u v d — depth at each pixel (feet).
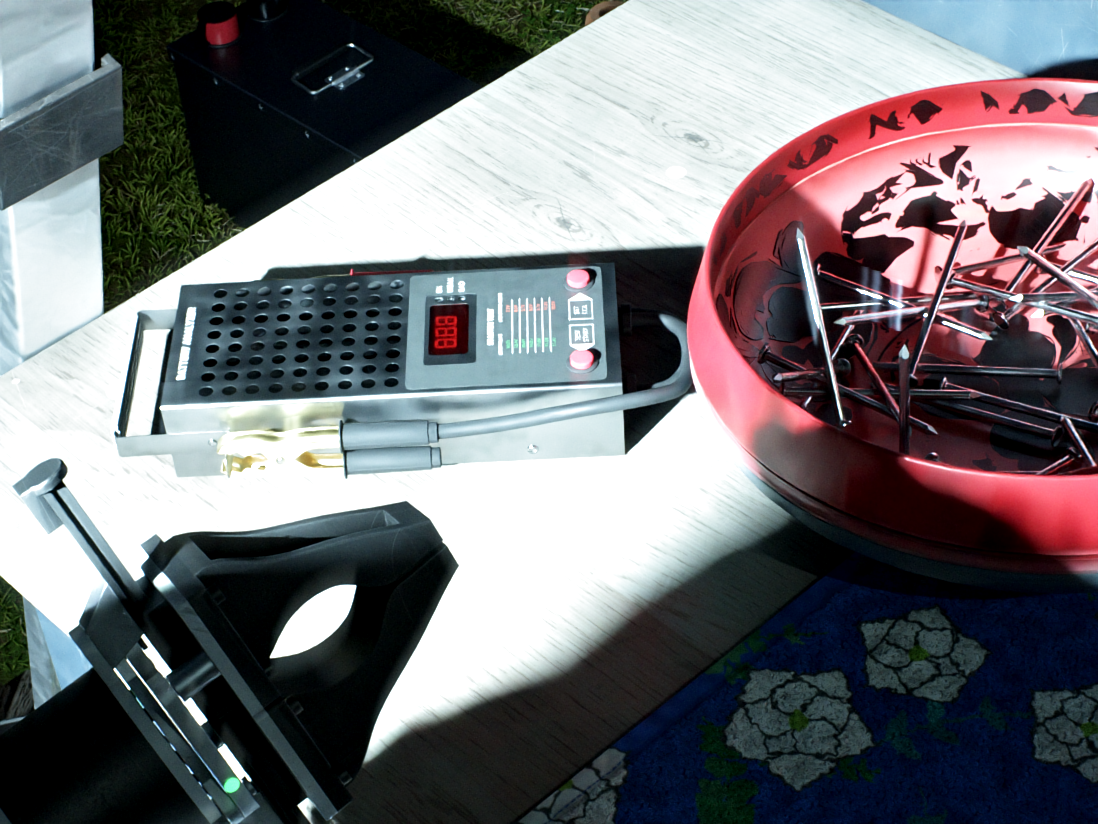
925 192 3.389
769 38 3.922
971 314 3.261
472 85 7.469
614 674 2.843
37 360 3.369
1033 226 3.363
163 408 3.065
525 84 3.855
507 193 3.622
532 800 2.700
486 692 2.832
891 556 2.748
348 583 2.006
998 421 3.049
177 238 8.074
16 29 2.823
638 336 3.337
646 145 3.701
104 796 1.900
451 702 2.822
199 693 1.972
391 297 3.260
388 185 3.656
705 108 3.772
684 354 3.146
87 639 1.924
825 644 2.846
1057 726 2.728
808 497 2.785
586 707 2.805
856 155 3.329
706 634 2.885
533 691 2.829
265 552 2.032
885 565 2.944
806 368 3.171
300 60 7.639
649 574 2.970
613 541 3.020
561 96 3.822
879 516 2.714
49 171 3.047
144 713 1.919
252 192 7.894
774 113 3.750
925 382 3.156
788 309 3.250
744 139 3.699
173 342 3.166
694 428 3.179
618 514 3.058
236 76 7.586
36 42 2.871
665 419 3.197
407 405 3.068
